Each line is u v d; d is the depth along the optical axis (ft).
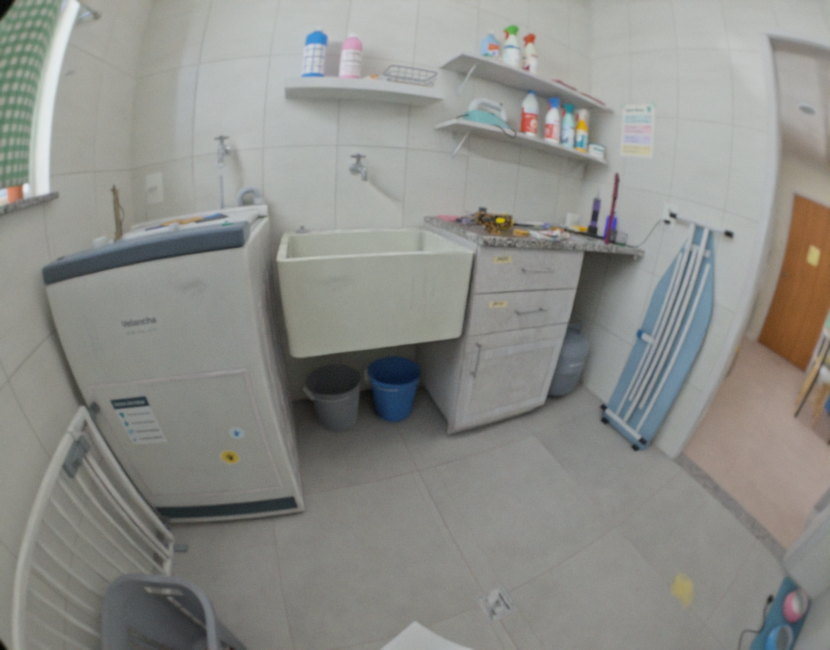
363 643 1.956
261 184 3.523
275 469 2.738
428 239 4.172
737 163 2.531
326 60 3.055
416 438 4.600
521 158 4.728
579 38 3.921
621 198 4.643
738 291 2.967
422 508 3.506
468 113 3.865
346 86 2.903
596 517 3.316
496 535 3.183
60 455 1.066
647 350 4.288
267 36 2.575
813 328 6.266
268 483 2.789
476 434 4.749
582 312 5.959
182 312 1.844
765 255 2.576
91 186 1.800
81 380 1.581
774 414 4.799
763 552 2.003
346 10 2.749
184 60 2.247
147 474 2.174
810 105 2.194
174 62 2.190
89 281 1.399
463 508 3.532
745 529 2.498
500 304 3.755
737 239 2.852
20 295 0.942
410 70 3.502
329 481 3.728
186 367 2.008
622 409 4.729
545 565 2.785
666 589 2.173
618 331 5.165
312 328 2.922
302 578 2.487
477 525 3.311
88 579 0.921
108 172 2.078
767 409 5.020
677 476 3.751
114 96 1.704
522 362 4.368
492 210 4.972
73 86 0.935
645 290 4.527
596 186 5.094
